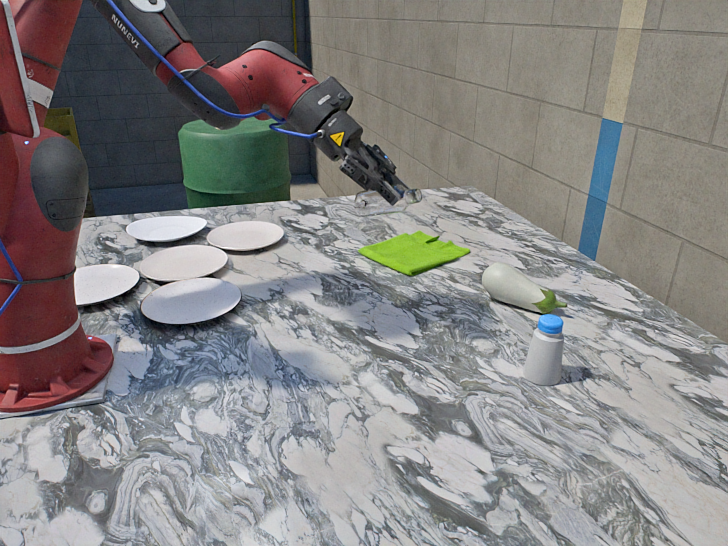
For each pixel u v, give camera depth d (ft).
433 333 3.408
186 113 15.784
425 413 2.728
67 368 2.816
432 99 7.641
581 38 4.543
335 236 4.870
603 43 4.303
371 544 2.051
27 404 2.671
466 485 2.311
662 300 4.029
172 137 15.953
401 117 8.923
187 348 3.242
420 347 3.265
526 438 2.568
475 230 5.021
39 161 2.541
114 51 14.632
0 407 2.653
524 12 5.281
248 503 2.220
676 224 3.824
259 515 2.167
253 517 2.158
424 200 5.813
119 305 3.711
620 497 2.252
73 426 2.624
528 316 3.603
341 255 4.491
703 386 2.928
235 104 2.708
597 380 2.976
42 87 3.007
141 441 2.537
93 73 14.712
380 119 9.995
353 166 2.814
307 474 2.363
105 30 14.372
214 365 3.088
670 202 3.852
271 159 9.221
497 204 5.705
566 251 4.590
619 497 2.252
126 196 15.374
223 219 5.256
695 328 3.472
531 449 2.503
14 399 2.678
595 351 3.232
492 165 6.237
